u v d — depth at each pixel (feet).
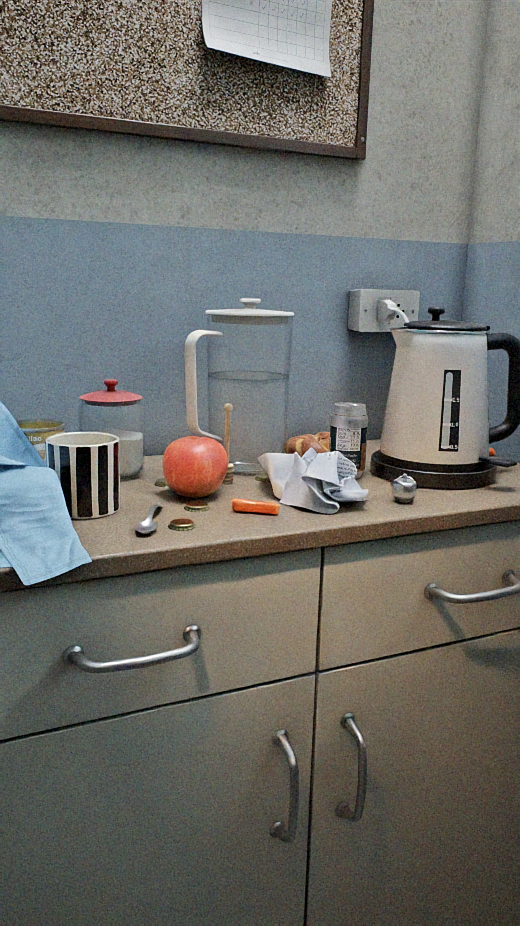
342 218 4.040
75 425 3.672
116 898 2.761
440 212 4.295
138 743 2.657
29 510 2.465
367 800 3.196
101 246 3.539
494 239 4.227
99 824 2.662
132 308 3.665
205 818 2.854
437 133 4.173
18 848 2.548
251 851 2.986
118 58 3.351
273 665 2.832
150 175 3.563
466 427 3.324
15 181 3.321
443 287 4.417
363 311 4.071
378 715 3.115
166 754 2.717
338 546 2.839
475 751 3.418
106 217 3.520
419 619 3.095
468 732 3.370
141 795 2.710
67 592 2.422
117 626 2.523
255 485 3.312
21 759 2.481
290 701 2.904
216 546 2.570
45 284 3.470
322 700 2.971
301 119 3.775
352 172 4.006
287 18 3.633
